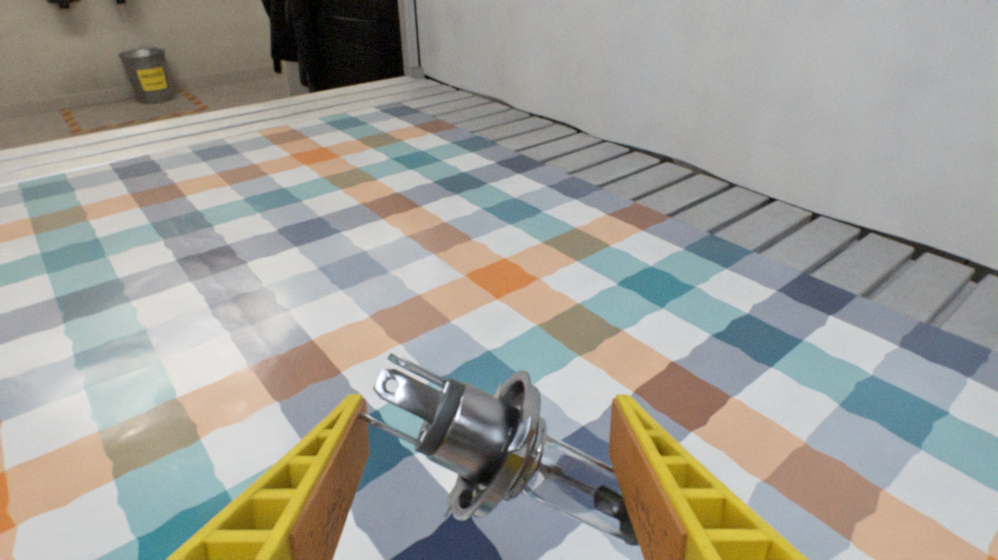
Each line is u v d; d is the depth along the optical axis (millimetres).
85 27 3564
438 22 955
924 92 478
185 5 3837
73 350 397
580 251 510
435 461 147
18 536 279
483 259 499
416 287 462
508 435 145
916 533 280
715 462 316
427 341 405
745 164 619
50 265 491
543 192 616
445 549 274
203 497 298
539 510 291
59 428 337
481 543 276
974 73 452
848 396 359
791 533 280
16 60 3431
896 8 469
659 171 667
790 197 592
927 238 519
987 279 473
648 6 648
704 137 658
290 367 382
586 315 430
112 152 719
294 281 469
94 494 299
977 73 451
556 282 468
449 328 417
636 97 704
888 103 498
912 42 470
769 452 321
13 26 3358
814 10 515
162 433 334
